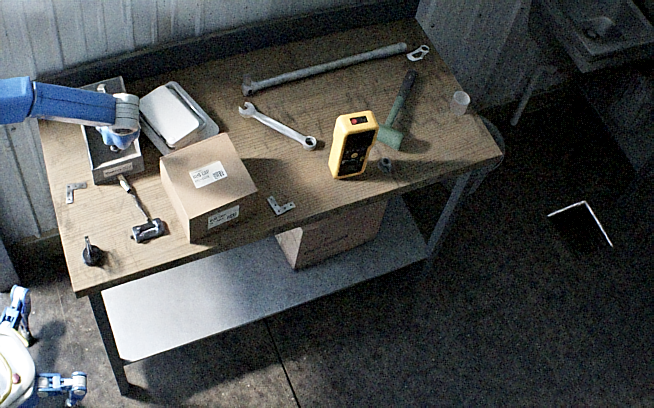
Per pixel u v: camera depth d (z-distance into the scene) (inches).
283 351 102.03
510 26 109.07
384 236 104.02
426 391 101.81
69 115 52.86
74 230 69.23
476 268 114.47
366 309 107.65
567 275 116.41
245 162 76.84
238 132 78.88
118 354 83.65
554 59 106.12
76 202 70.99
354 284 99.30
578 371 106.86
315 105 82.66
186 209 67.50
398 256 102.55
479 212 120.63
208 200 68.41
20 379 82.17
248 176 70.60
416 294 110.29
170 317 92.23
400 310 108.39
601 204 126.10
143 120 75.85
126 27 76.34
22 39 71.00
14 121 50.58
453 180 119.08
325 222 92.03
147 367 97.44
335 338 104.34
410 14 93.14
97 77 77.45
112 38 77.31
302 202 75.17
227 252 98.75
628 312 114.20
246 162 76.86
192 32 82.42
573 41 98.77
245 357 100.64
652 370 108.69
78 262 67.43
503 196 123.33
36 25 70.50
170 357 98.82
